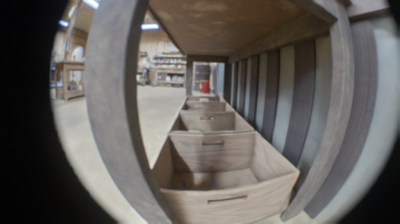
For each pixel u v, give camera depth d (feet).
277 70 2.132
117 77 0.329
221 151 1.679
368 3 0.363
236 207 0.683
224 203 0.663
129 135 0.349
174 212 0.563
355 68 0.719
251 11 1.309
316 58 1.311
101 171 0.948
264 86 2.706
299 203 0.695
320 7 0.559
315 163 0.748
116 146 0.328
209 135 1.632
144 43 16.354
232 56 4.489
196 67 13.806
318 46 1.260
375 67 0.480
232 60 4.472
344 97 0.639
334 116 0.683
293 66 1.782
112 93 0.325
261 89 2.840
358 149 0.538
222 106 3.922
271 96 2.298
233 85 5.013
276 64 2.161
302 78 1.512
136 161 0.354
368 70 0.564
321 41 1.200
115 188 0.813
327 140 0.700
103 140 0.307
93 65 0.289
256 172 1.550
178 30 1.999
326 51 1.138
